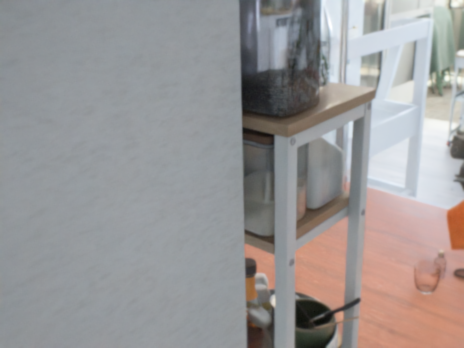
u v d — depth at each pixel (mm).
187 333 718
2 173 484
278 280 784
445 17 7168
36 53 483
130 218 604
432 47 6955
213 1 625
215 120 670
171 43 593
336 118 780
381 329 1798
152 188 618
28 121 491
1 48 460
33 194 511
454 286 2000
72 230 551
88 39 518
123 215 595
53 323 558
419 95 3791
